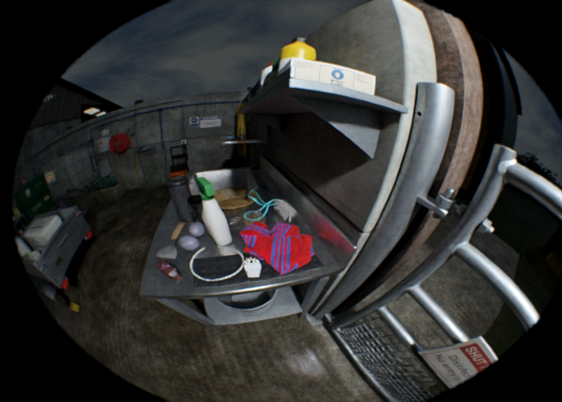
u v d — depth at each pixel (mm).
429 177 254
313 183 593
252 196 782
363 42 189
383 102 186
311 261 485
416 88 190
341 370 460
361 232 405
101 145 1621
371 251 399
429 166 241
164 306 785
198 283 365
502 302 538
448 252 218
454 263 1290
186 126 2306
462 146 232
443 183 277
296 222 678
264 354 592
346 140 384
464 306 742
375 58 199
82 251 899
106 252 1059
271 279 417
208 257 460
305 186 667
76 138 1220
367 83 212
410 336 259
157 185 2714
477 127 219
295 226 644
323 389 302
